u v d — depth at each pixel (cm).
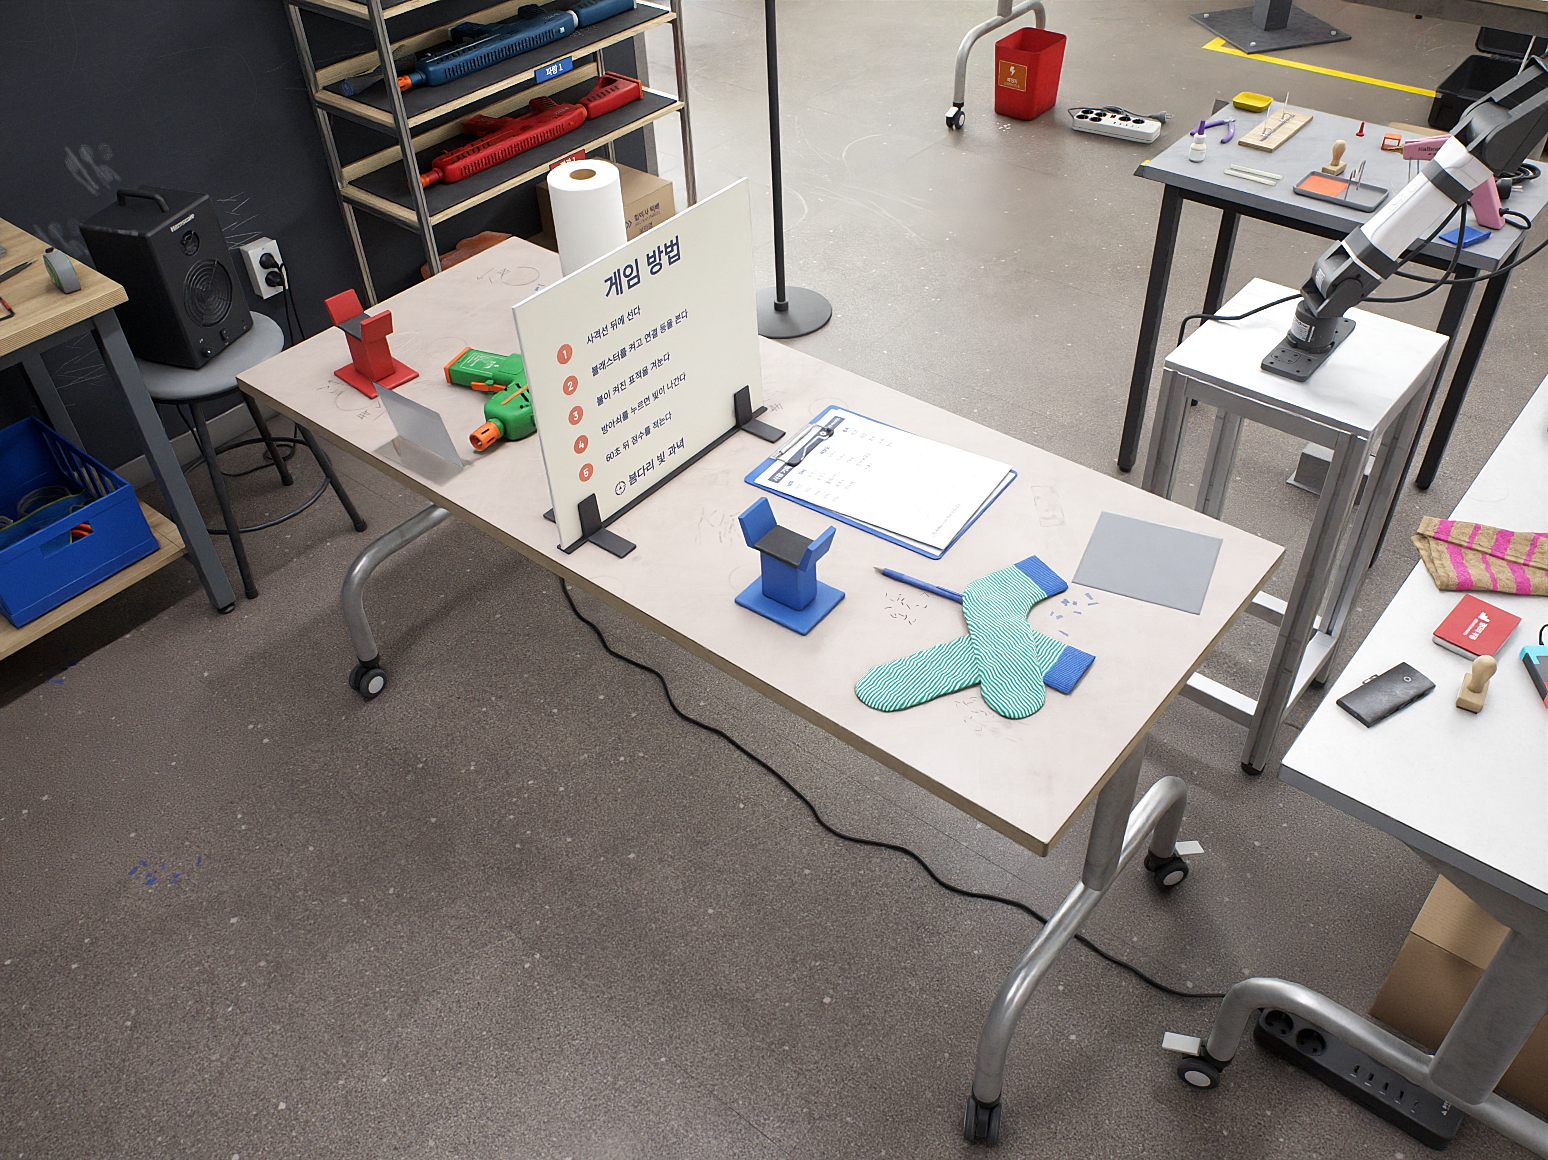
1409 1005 189.1
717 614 161.5
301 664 260.4
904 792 230.6
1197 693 228.8
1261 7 505.4
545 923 212.6
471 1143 185.4
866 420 191.3
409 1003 202.5
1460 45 491.7
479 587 276.2
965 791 139.2
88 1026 201.4
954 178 419.4
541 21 312.2
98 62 262.4
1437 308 348.4
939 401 323.2
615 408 168.7
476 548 286.1
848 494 177.9
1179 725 240.2
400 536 241.9
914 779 142.9
